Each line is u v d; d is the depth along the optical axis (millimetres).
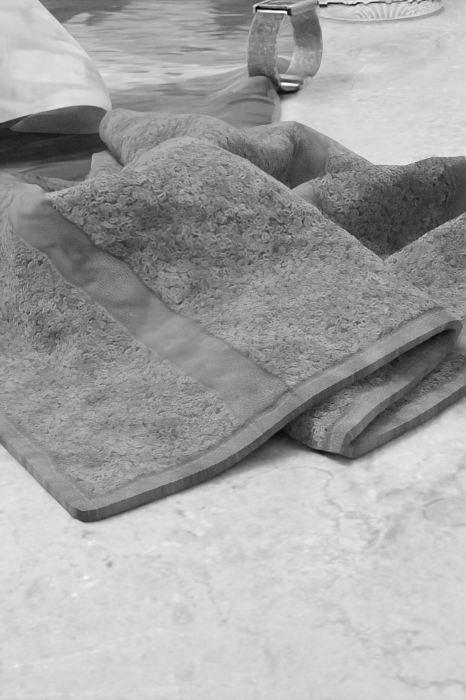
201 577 348
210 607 336
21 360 463
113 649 323
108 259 454
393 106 726
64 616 337
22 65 667
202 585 345
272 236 456
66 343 454
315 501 377
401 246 509
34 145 708
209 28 933
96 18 997
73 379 445
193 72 822
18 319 470
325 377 408
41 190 480
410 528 360
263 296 445
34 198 461
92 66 702
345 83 776
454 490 376
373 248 507
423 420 411
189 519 373
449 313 436
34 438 412
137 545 363
